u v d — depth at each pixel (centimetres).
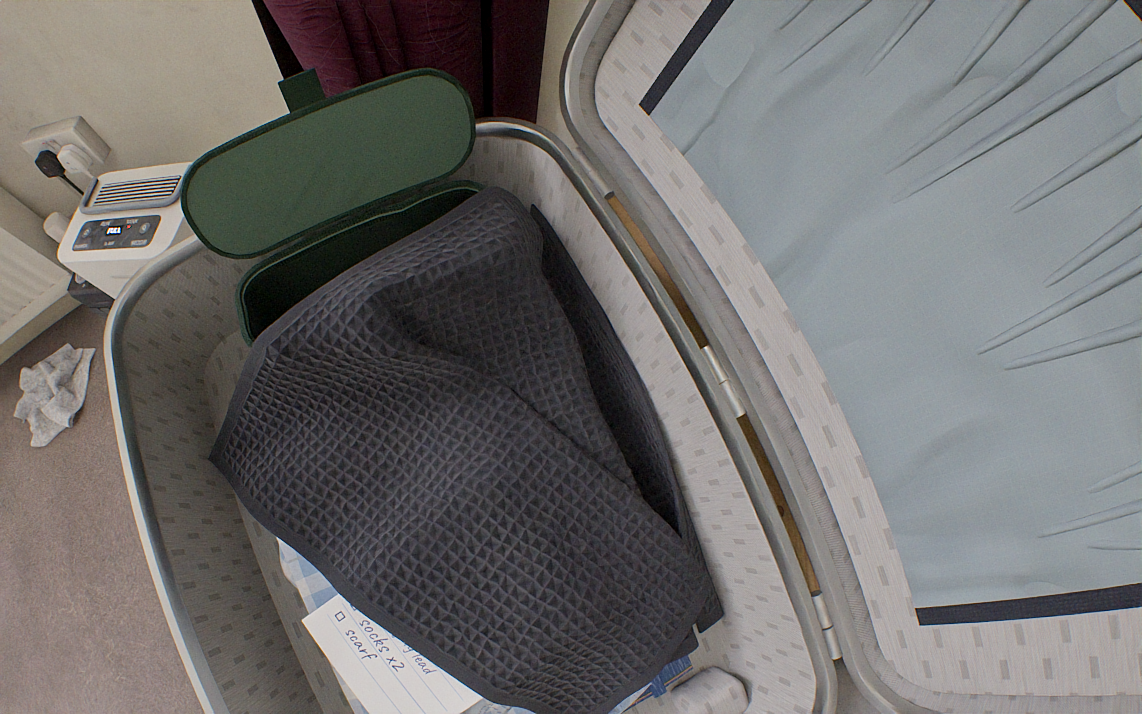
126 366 24.4
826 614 20.3
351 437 28.7
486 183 32.4
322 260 28.8
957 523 14.6
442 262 24.6
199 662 20.5
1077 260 7.7
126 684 70.8
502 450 27.4
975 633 14.2
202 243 24.8
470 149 24.9
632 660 26.5
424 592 25.3
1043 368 10.0
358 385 27.9
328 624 25.1
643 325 27.1
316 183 23.0
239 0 31.3
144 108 44.8
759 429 21.9
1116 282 6.7
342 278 25.2
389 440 29.2
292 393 27.4
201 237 22.2
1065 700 10.2
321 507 27.6
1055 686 10.4
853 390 18.0
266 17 23.9
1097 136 5.7
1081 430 9.1
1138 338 6.5
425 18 23.1
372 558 25.8
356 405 28.7
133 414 23.7
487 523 25.9
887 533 18.1
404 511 27.2
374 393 28.5
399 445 29.2
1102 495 8.6
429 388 28.8
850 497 19.7
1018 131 7.9
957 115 9.5
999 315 11.0
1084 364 8.5
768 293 20.6
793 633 22.7
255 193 21.8
